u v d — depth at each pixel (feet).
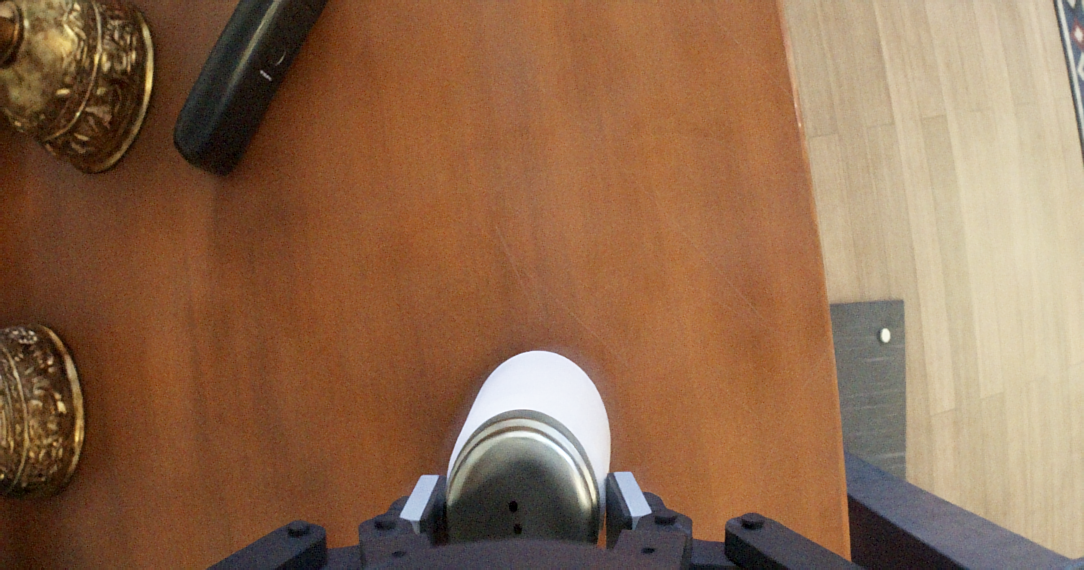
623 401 0.838
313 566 0.400
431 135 0.862
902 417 3.562
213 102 0.754
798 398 0.826
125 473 0.874
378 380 0.856
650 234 0.843
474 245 0.855
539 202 0.852
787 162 0.836
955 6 3.651
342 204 0.866
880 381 3.577
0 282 0.898
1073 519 3.495
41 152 0.900
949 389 3.587
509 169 0.855
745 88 0.842
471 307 0.852
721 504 0.827
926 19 3.660
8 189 0.902
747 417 0.829
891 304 3.586
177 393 0.872
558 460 0.486
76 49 0.724
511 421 0.510
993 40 3.629
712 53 0.846
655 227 0.843
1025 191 3.589
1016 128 3.604
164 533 0.867
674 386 0.836
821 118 3.682
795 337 0.829
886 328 3.584
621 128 0.849
